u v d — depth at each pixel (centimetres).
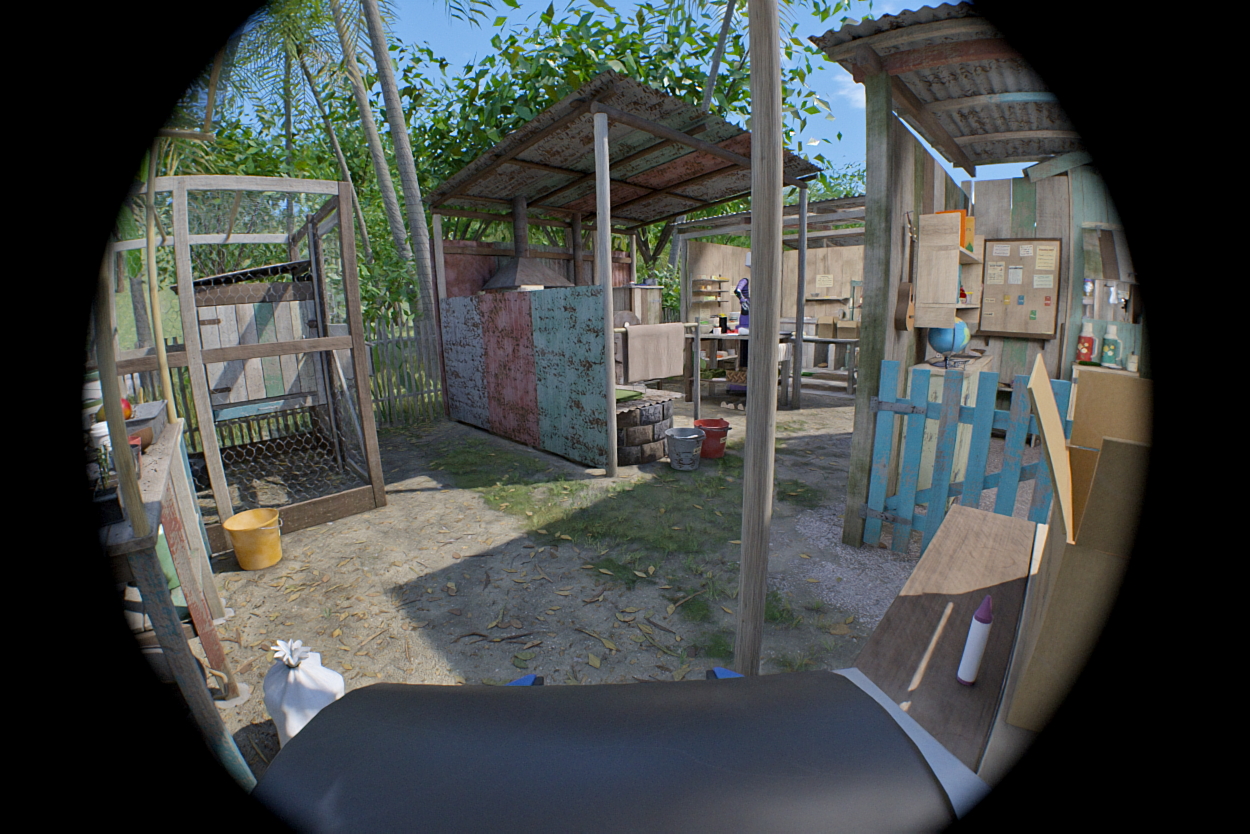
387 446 419.3
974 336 401.8
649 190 496.9
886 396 202.6
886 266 195.9
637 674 149.7
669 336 349.7
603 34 1228.6
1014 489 169.9
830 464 342.0
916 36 157.1
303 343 244.0
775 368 100.0
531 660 156.9
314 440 419.6
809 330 833.5
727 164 438.1
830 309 861.3
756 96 88.8
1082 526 27.8
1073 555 29.2
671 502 284.5
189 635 120.3
